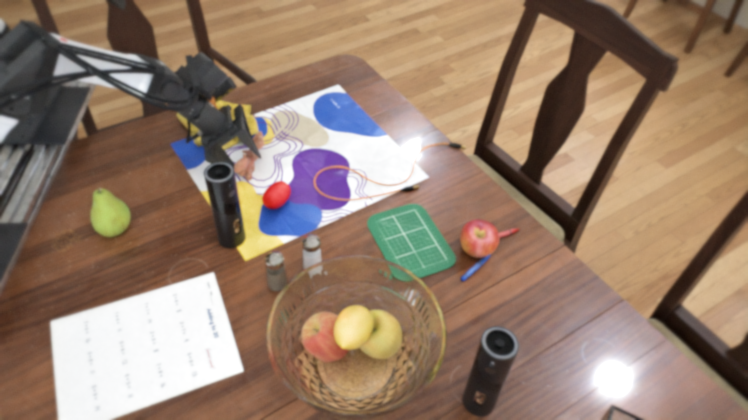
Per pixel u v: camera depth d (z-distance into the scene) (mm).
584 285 1182
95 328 1084
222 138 1256
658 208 2378
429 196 1328
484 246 1169
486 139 1829
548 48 3100
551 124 1638
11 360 1042
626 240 2264
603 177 1529
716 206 2395
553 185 2444
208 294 1137
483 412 987
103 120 2615
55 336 1071
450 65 2979
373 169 1378
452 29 3194
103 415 982
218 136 1266
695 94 2875
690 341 1456
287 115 1495
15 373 1026
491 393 939
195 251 1206
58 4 3208
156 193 1307
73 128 1415
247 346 1070
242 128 1254
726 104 2830
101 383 1016
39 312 1105
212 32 3095
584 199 1597
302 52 3010
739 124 2736
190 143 1415
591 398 1028
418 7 3330
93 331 1080
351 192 1327
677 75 2973
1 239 1153
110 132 1431
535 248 1240
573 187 2440
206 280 1160
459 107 2762
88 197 1293
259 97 1540
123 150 1392
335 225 1263
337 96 1553
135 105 2689
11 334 1074
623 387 1044
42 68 960
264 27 3145
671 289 1446
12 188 1282
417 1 3372
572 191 2425
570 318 1131
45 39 948
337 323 958
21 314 1101
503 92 1721
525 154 2563
